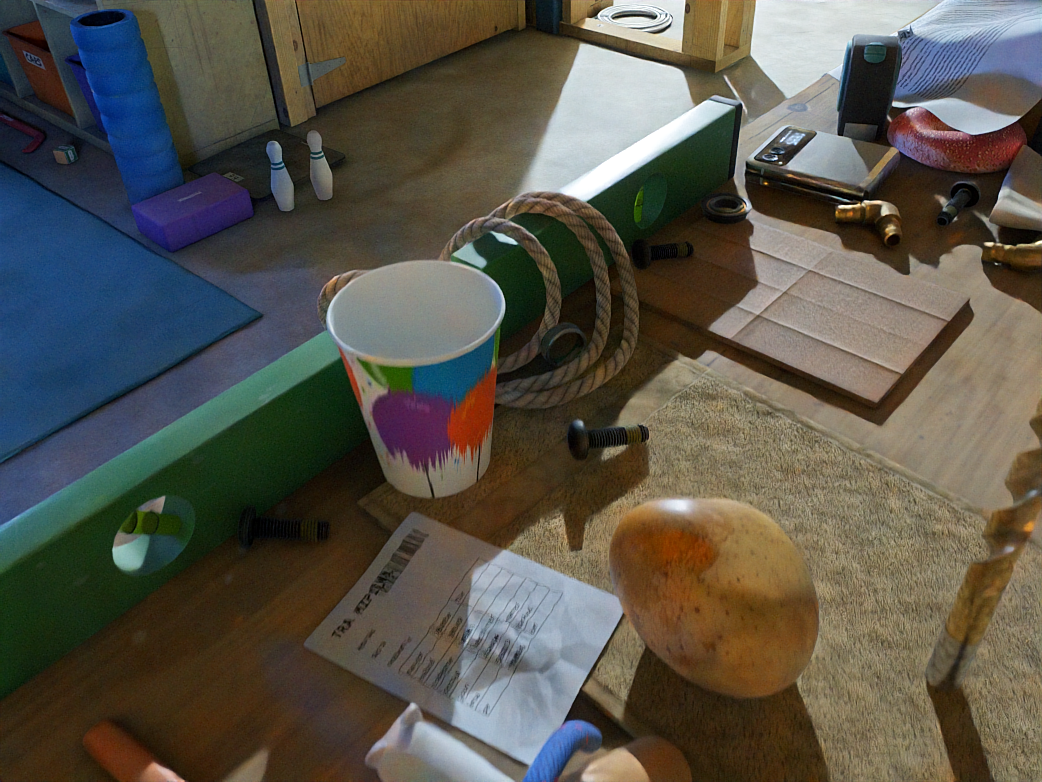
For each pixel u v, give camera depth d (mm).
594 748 311
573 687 359
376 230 2165
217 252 2111
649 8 3258
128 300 1961
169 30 2267
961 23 797
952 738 338
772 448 459
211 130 2463
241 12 2391
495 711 357
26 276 2049
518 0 3125
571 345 537
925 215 639
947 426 474
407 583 404
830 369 505
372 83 2795
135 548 414
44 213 2273
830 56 2917
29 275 2052
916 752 335
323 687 368
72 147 2489
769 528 350
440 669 372
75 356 1813
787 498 433
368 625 390
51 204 2309
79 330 1881
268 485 437
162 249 2129
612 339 534
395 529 426
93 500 372
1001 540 304
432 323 449
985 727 341
